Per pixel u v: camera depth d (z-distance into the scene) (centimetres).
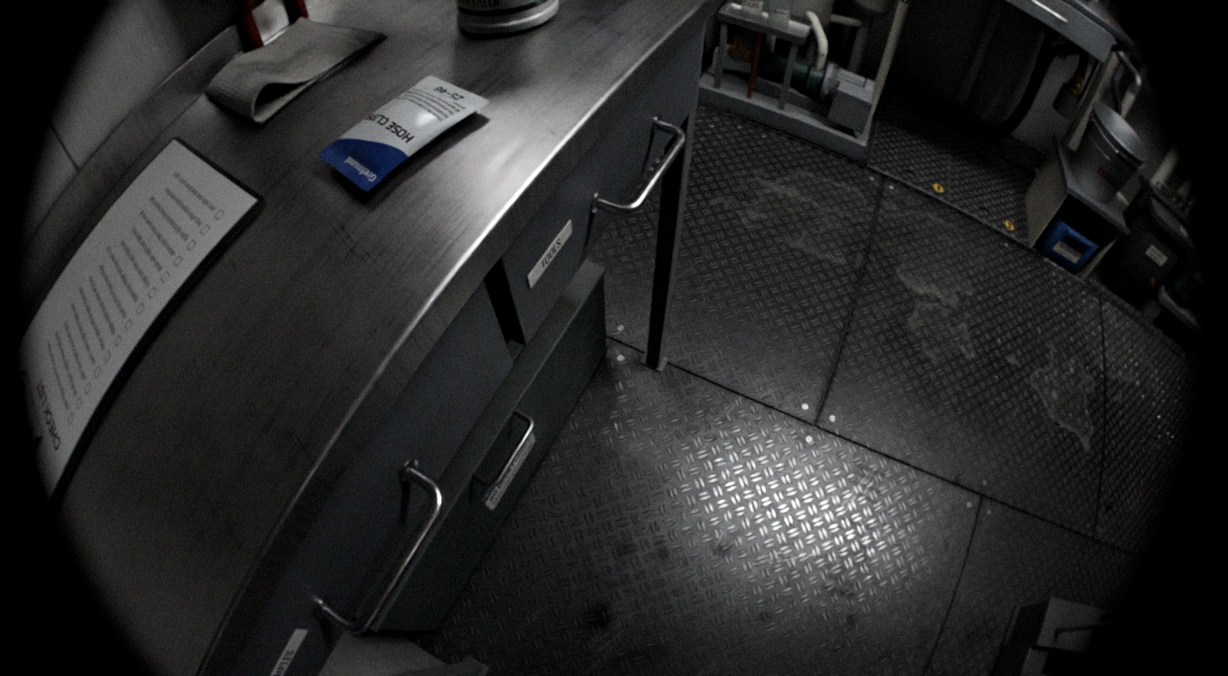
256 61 41.4
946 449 109.3
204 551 19.5
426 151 33.7
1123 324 125.6
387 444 30.4
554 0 42.5
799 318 129.3
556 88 37.0
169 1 32.4
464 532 84.6
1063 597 83.1
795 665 86.2
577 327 97.1
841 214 147.6
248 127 37.4
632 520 104.7
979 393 116.4
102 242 30.9
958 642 83.4
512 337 44.7
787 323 128.6
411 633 90.5
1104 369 117.1
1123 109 115.6
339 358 25.6
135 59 32.2
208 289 28.2
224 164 34.9
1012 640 78.5
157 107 37.4
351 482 27.9
